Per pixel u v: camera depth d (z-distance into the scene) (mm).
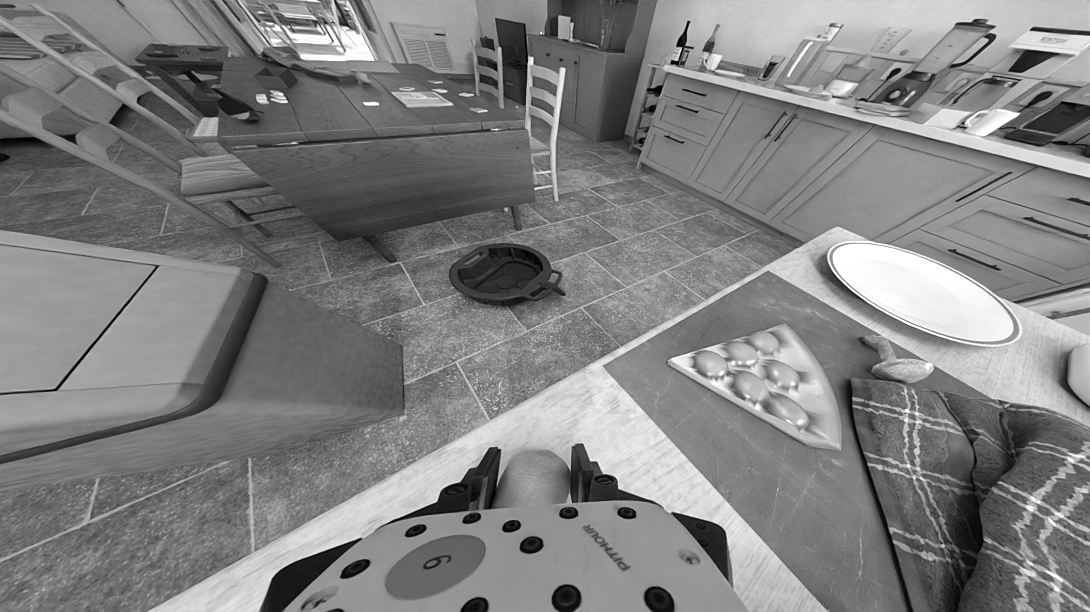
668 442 180
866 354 250
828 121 1328
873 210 1385
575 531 71
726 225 1940
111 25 2655
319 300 1129
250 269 1206
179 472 709
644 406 194
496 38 3898
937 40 1266
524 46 3213
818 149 1421
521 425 177
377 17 3475
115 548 608
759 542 149
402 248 1408
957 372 247
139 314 366
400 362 953
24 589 558
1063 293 1082
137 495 671
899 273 338
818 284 318
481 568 57
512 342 1085
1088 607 118
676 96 1838
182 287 417
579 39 2776
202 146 1947
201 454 536
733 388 194
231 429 468
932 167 1162
